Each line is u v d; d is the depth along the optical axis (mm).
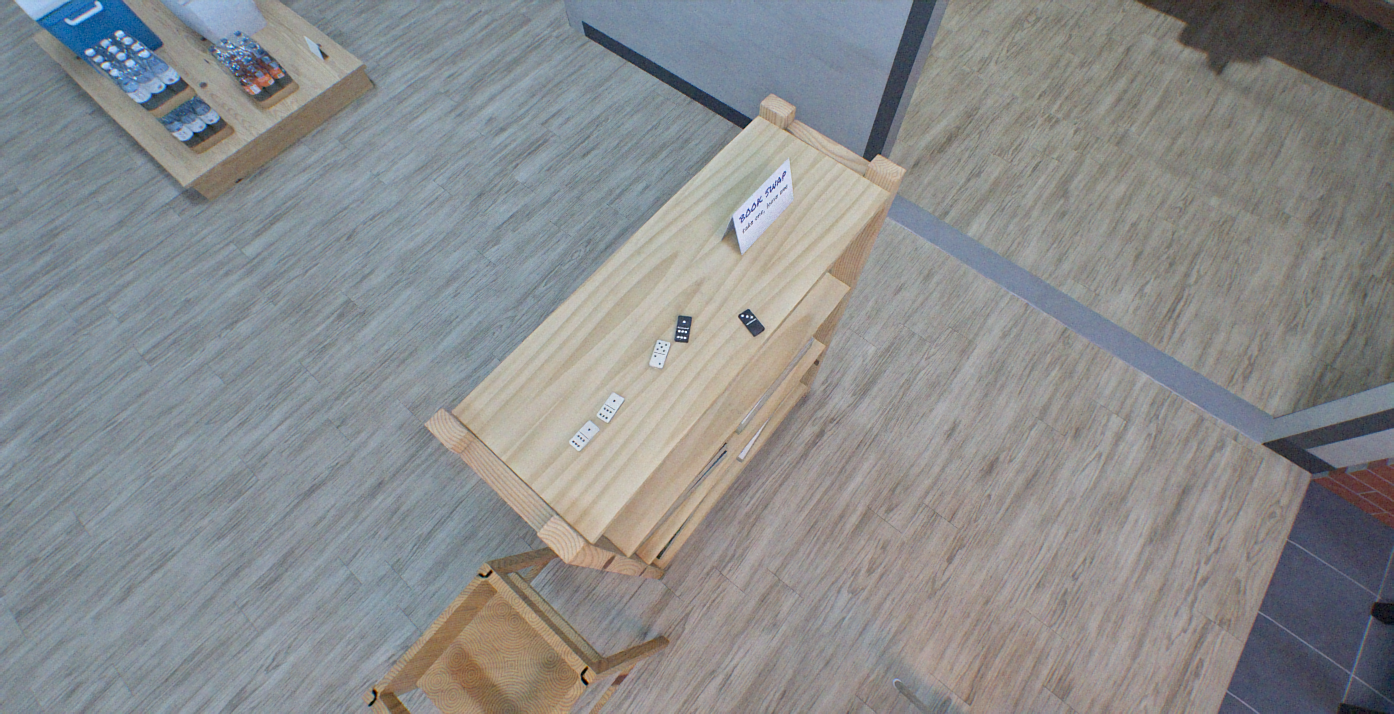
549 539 791
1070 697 1762
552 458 867
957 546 1951
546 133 2745
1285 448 2018
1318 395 2146
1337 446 1884
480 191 2609
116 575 1955
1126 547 1938
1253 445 2073
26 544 2002
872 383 2198
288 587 1931
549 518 831
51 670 1837
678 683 1798
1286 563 1903
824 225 1032
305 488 2068
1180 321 2282
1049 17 3025
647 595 1906
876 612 1872
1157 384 2175
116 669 1837
